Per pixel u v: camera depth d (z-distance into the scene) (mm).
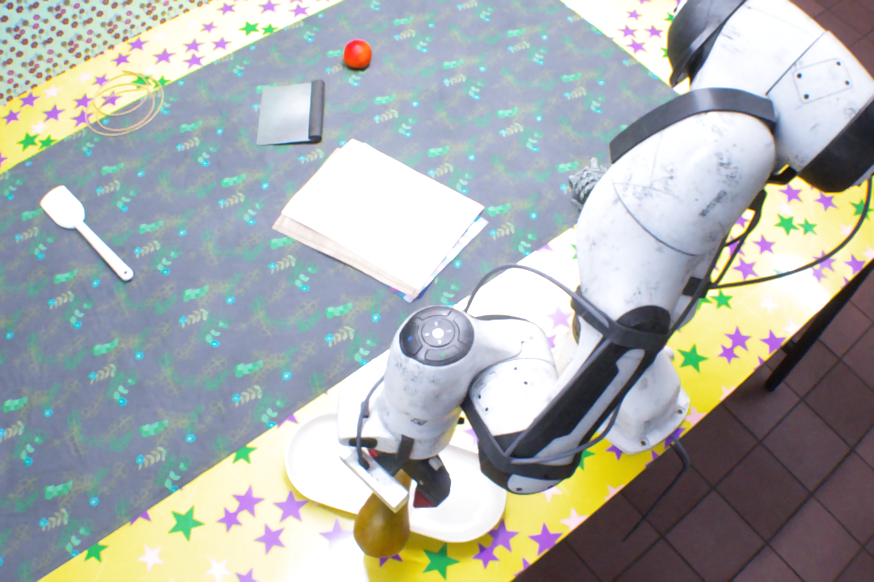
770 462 2091
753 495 2040
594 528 1986
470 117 1507
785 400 2192
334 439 1152
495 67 1584
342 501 1101
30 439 1132
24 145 1444
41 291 1271
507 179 1428
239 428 1159
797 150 626
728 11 614
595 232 669
